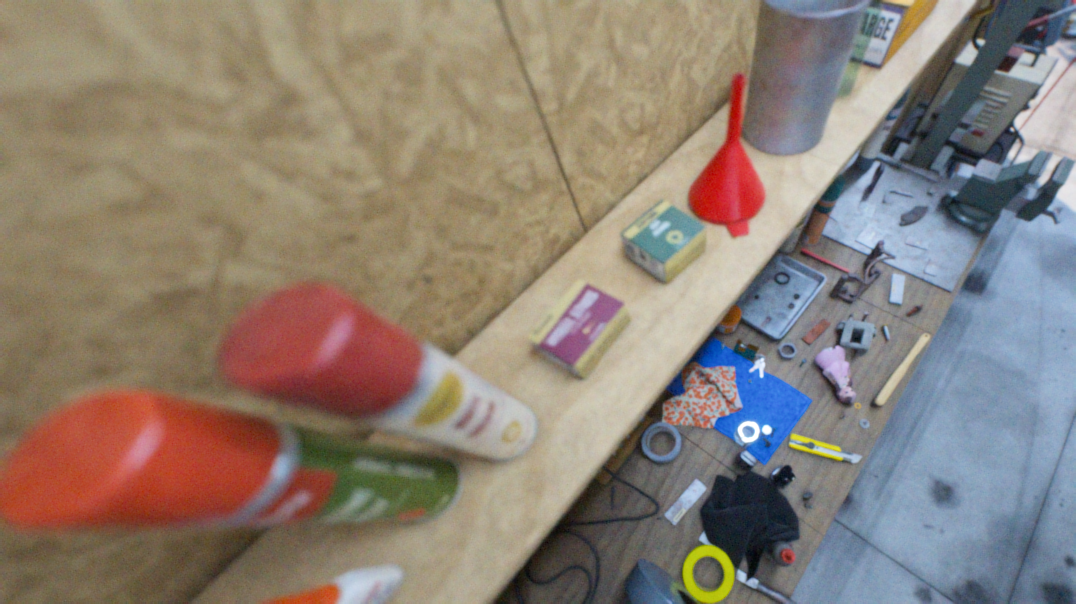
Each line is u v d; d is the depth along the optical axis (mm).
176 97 162
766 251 400
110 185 161
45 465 130
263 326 150
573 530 818
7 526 192
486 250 335
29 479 128
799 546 777
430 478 276
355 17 191
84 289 170
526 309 387
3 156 139
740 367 955
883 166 1117
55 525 123
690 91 444
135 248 175
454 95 247
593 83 329
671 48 381
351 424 322
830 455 838
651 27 346
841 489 819
